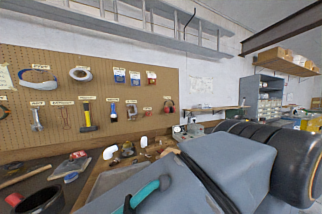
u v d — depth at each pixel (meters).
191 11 1.098
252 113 1.459
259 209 0.100
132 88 0.866
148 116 0.954
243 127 0.127
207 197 0.059
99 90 0.765
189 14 0.909
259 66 1.812
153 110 0.969
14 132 0.603
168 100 0.958
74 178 0.477
